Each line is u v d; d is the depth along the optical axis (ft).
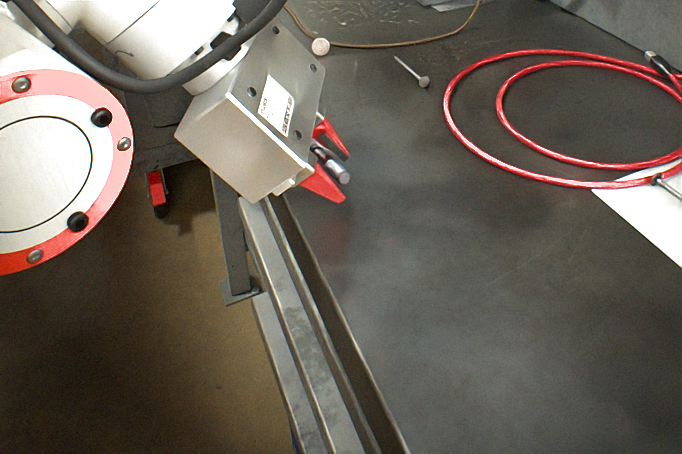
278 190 1.257
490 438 0.959
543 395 1.020
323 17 2.401
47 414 4.089
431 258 1.290
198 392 4.214
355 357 1.106
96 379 4.308
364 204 1.441
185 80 1.125
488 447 0.947
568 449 0.943
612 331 1.127
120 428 4.000
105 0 1.156
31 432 3.984
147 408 4.118
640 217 1.390
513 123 1.733
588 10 2.317
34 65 0.794
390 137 1.680
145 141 5.691
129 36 1.186
